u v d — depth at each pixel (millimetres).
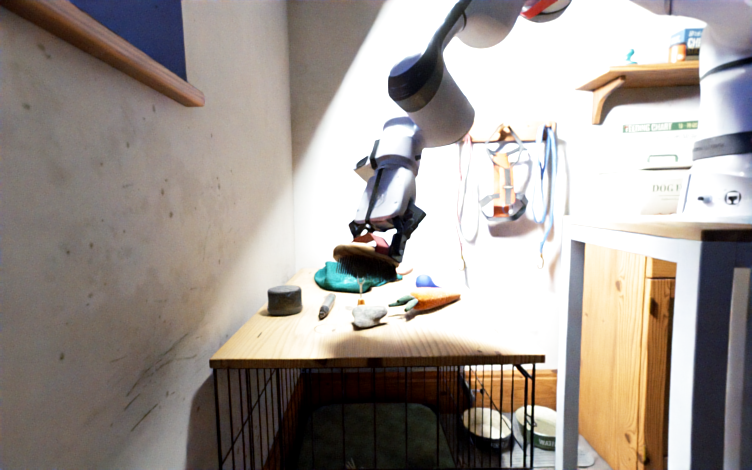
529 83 1300
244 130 808
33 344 294
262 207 941
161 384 467
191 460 542
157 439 457
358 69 1297
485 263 1362
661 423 978
